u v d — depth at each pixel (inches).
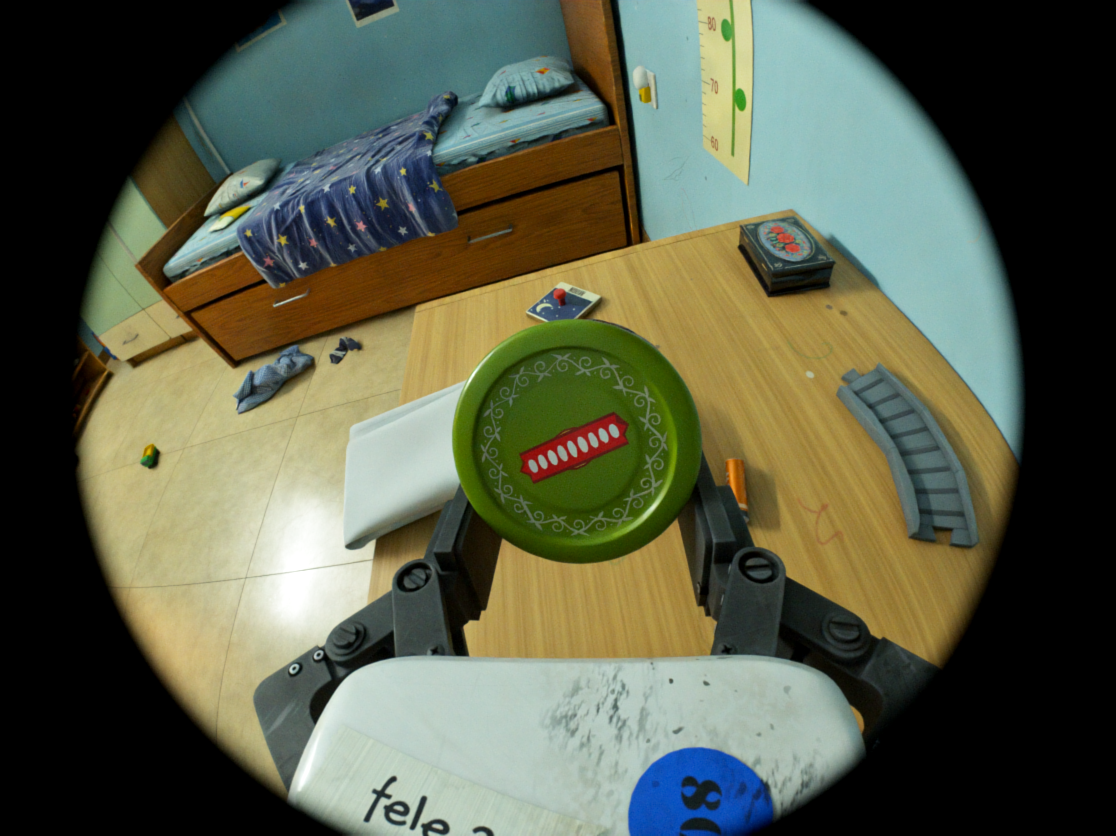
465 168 52.14
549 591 11.85
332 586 39.54
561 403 4.40
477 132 52.54
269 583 41.33
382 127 69.90
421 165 50.80
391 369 59.25
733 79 22.57
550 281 21.74
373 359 61.92
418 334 21.60
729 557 3.92
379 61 67.97
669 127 36.95
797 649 3.54
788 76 17.47
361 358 62.89
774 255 16.75
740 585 3.49
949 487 10.40
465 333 20.66
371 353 63.06
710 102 26.71
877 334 14.61
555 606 11.54
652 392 4.25
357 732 2.56
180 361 80.87
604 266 21.43
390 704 2.74
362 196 52.13
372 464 14.84
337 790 2.19
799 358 14.83
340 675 3.60
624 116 48.44
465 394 4.51
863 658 3.01
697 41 25.39
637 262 20.96
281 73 66.19
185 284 57.84
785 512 11.58
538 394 4.43
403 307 69.29
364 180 51.38
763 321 16.40
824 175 17.56
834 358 14.44
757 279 17.99
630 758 2.23
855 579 9.96
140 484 58.05
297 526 45.34
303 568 41.61
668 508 4.33
